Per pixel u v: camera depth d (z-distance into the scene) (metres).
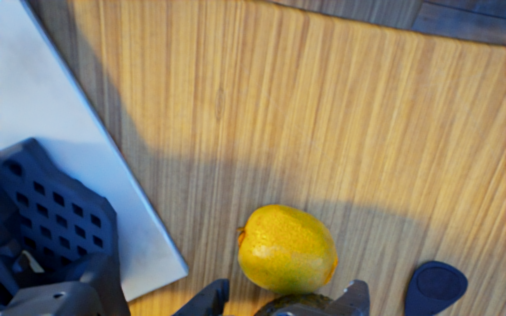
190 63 0.242
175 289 0.301
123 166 0.253
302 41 0.243
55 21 0.230
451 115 0.269
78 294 0.193
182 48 0.239
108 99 0.246
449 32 0.935
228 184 0.272
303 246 0.252
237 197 0.276
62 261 0.256
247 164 0.268
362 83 0.255
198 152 0.262
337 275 0.309
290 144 0.265
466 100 0.266
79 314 0.184
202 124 0.256
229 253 0.293
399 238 0.301
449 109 0.267
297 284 0.260
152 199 0.272
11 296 0.222
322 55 0.247
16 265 0.217
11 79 0.231
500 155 0.283
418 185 0.286
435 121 0.269
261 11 0.236
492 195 0.294
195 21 0.235
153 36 0.236
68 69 0.235
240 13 0.235
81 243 0.252
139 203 0.263
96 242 0.256
